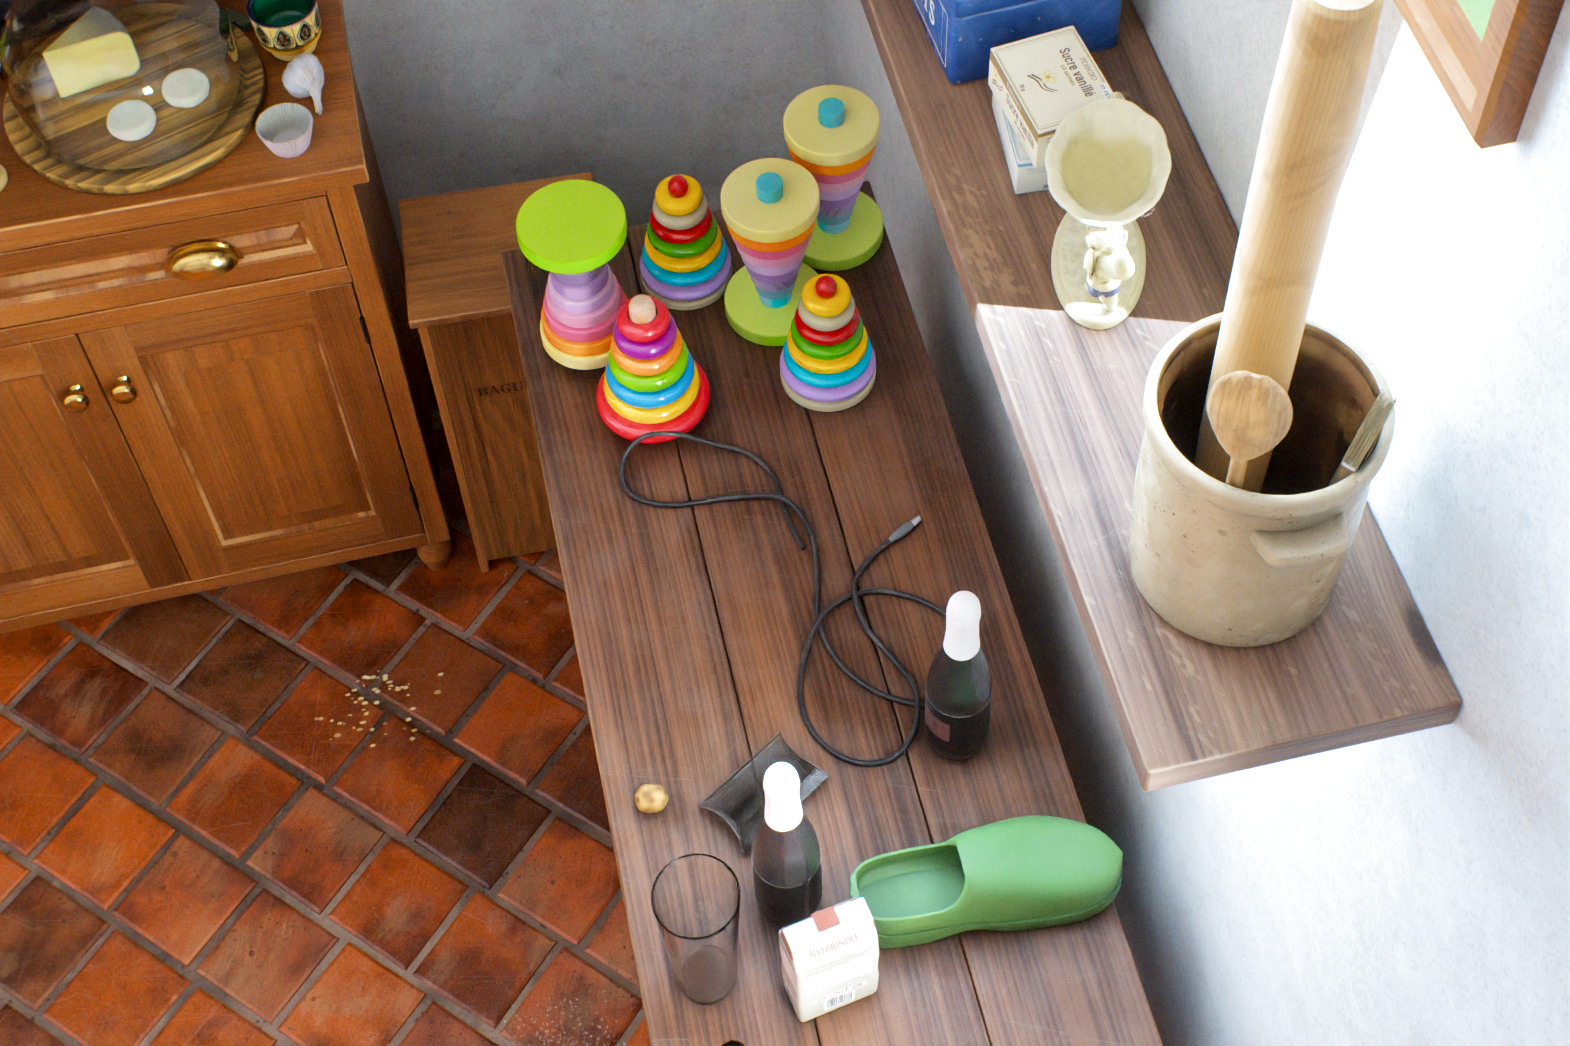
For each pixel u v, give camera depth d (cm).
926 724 220.4
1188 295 158.0
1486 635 132.2
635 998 294.4
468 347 294.2
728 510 242.6
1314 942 177.8
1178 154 166.4
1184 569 134.7
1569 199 111.9
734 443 248.2
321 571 338.0
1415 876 152.1
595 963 298.2
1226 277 158.9
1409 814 150.8
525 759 316.9
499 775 316.0
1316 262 121.9
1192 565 133.8
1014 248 161.3
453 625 331.5
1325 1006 178.4
